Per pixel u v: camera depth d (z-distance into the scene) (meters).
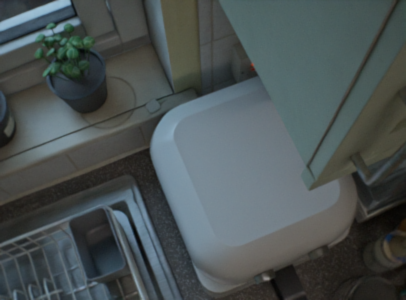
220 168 0.691
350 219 0.691
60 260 0.957
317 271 0.940
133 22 0.852
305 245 0.678
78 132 0.864
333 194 0.676
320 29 0.330
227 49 0.812
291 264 0.805
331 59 0.332
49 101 0.887
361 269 0.939
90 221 0.907
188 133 0.711
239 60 0.796
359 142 0.401
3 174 0.840
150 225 0.973
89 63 0.763
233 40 0.793
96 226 0.947
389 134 0.425
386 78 0.282
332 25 0.310
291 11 0.366
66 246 0.965
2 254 0.962
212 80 0.894
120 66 0.911
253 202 0.673
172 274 0.939
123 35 0.874
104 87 0.838
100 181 1.011
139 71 0.906
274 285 0.863
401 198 0.925
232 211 0.669
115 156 1.023
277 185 0.681
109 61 0.915
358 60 0.295
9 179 0.917
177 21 0.696
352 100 0.330
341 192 0.678
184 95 0.887
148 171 1.018
